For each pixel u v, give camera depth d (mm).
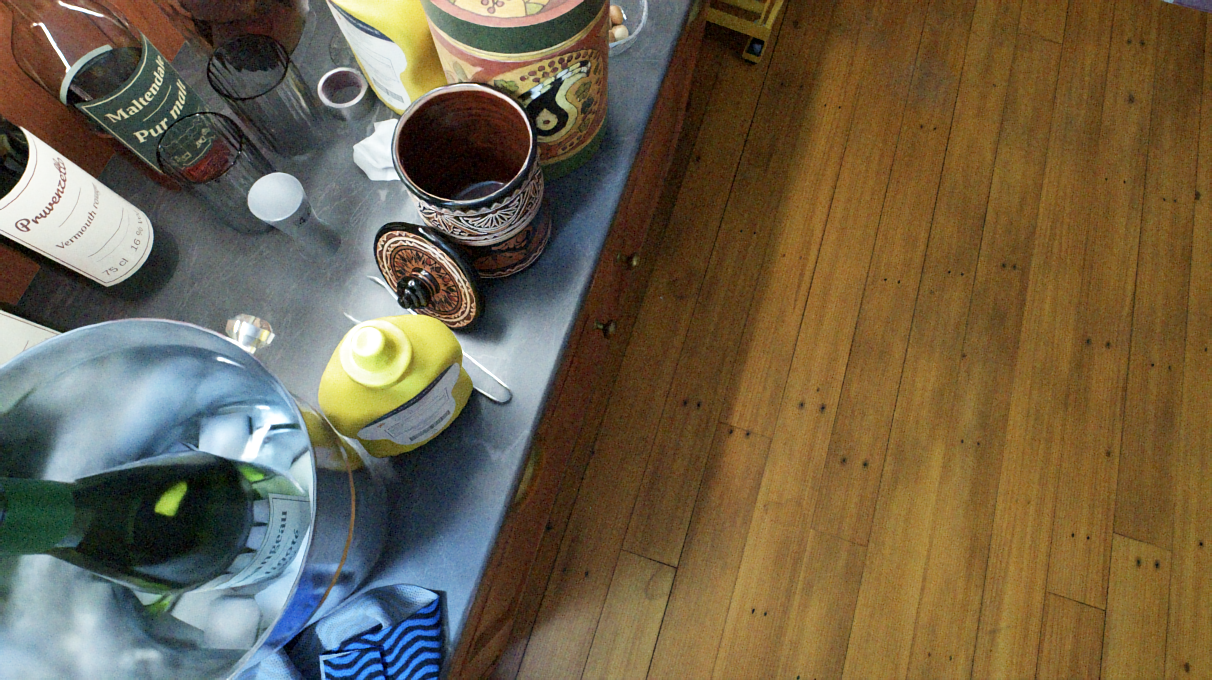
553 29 435
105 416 401
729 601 1358
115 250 510
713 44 1779
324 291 577
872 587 1369
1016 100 1735
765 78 1748
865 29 1800
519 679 1311
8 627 345
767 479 1433
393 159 459
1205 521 1416
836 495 1424
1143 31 1807
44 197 441
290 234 540
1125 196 1652
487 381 554
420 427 480
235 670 300
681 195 1640
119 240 510
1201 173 1674
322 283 579
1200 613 1360
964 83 1750
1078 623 1352
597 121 580
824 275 1579
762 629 1343
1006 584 1373
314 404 546
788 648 1332
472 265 505
